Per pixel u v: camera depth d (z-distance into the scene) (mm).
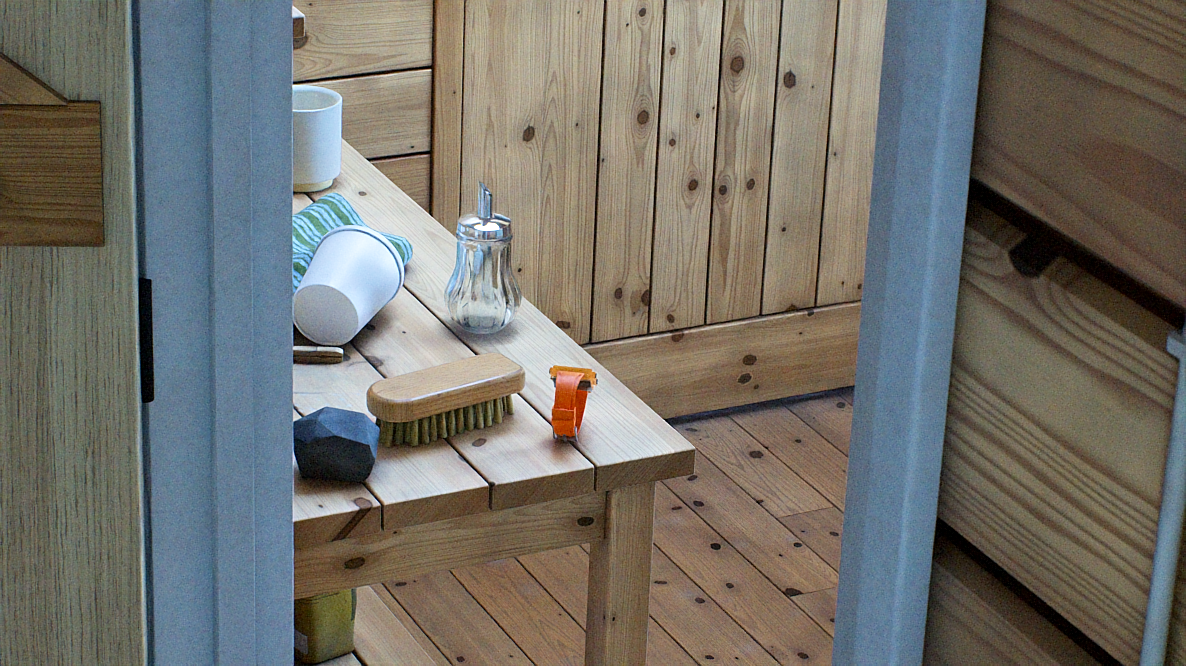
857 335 4476
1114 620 1062
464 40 3992
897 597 1169
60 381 2030
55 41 1931
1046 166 1059
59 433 2046
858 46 4283
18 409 2037
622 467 2673
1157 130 997
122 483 2065
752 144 4269
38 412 2038
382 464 2645
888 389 1150
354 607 3273
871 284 1154
